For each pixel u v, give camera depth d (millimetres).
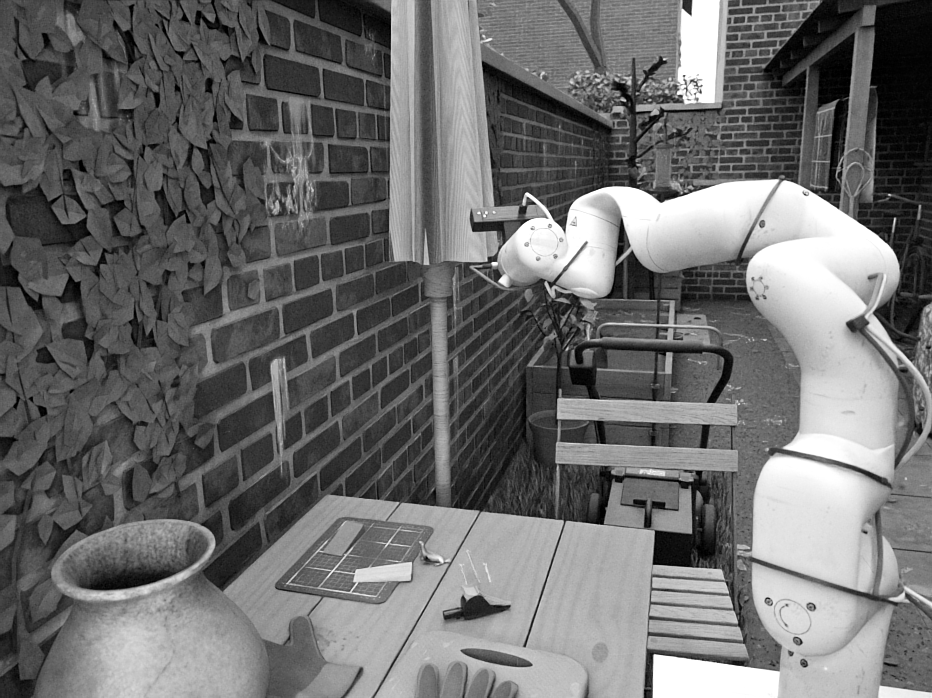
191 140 1115
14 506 849
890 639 2178
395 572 1119
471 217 1201
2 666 846
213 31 1158
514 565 1155
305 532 1275
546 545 1214
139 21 1000
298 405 1494
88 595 665
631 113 5552
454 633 944
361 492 1822
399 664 887
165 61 1053
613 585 1095
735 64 7070
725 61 7090
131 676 674
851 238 771
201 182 1160
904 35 5502
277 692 865
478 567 1152
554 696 827
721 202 805
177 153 1089
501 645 917
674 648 1412
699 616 1509
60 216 887
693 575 1658
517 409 3627
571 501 3003
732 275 7489
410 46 1433
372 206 1812
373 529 1275
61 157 884
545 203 4142
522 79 3231
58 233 891
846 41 4404
